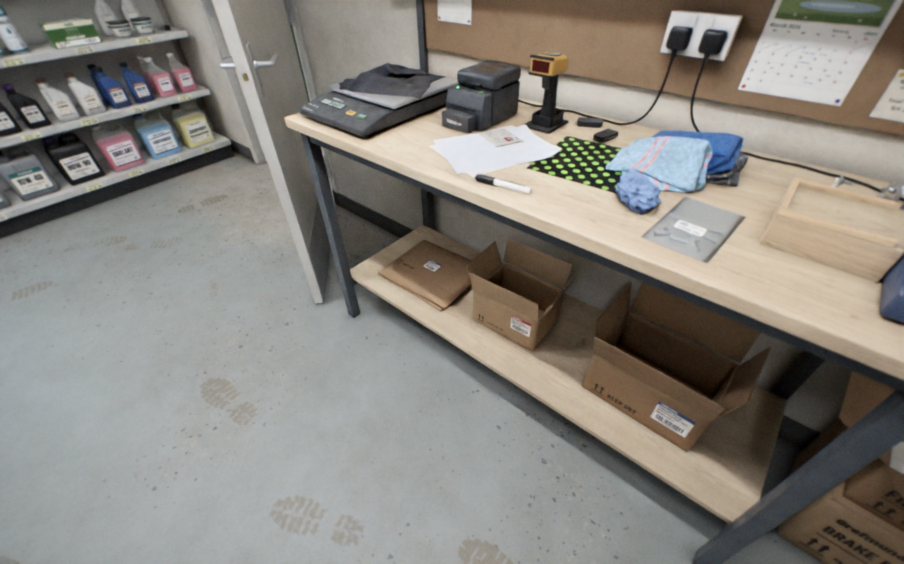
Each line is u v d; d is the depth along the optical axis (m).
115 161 2.700
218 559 1.164
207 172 3.025
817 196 0.739
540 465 1.347
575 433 1.429
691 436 1.096
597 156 1.021
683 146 0.889
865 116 0.865
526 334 1.384
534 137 1.121
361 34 1.723
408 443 1.413
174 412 1.522
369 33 1.691
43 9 2.382
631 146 0.983
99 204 2.699
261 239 2.359
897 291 0.573
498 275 1.557
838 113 0.889
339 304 1.940
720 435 1.174
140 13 2.706
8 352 1.756
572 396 1.279
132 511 1.264
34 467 1.375
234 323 1.860
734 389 1.049
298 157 1.788
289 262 2.191
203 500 1.285
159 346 1.765
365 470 1.346
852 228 0.645
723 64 0.975
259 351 1.734
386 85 1.258
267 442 1.426
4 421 1.507
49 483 1.334
